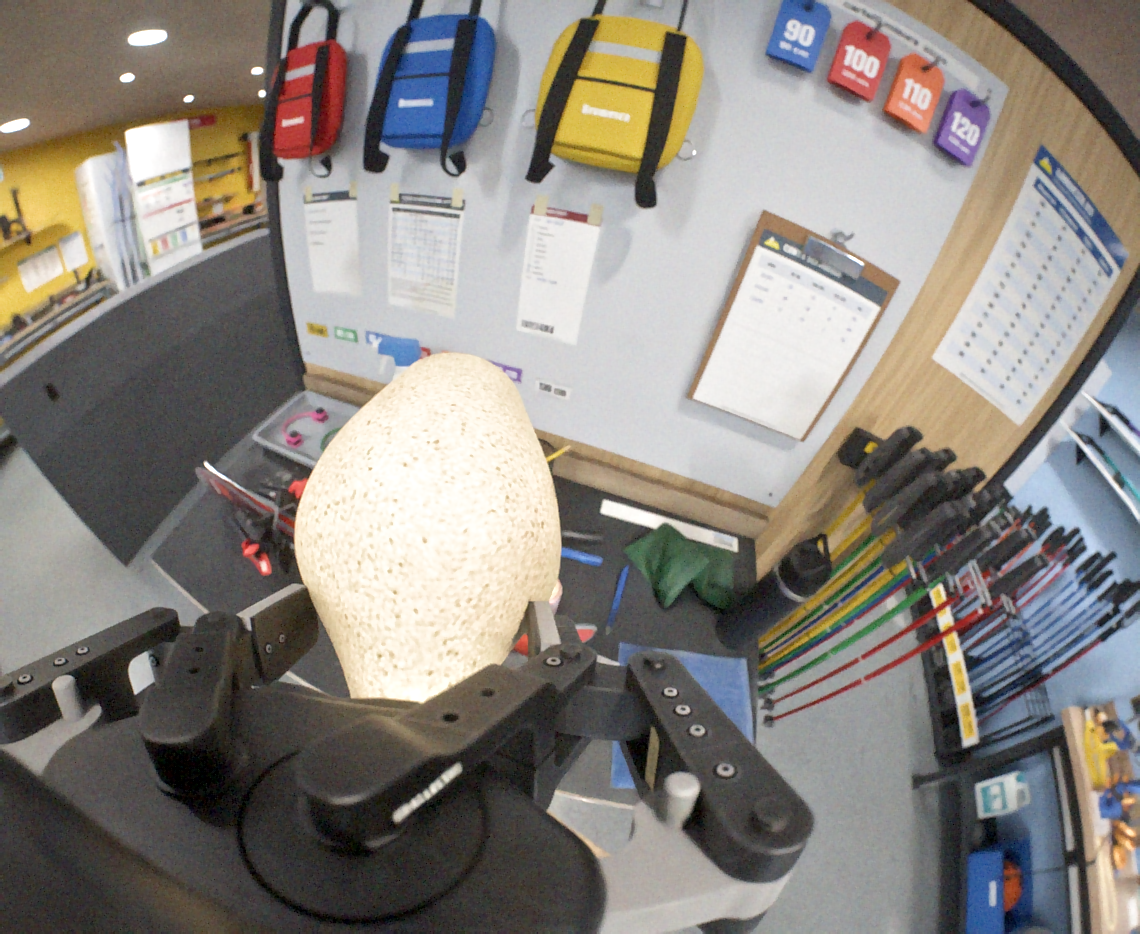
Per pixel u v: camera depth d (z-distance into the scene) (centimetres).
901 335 46.5
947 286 38.4
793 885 84.7
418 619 9.4
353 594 9.2
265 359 165.5
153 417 100.0
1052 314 30.7
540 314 57.7
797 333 47.9
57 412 48.6
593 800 41.6
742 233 42.6
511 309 58.0
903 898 72.3
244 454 64.1
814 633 59.6
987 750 110.7
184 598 104.9
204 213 227.7
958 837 89.2
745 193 38.7
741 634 57.2
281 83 25.7
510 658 53.1
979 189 26.6
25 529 67.4
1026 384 40.3
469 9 21.8
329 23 20.4
